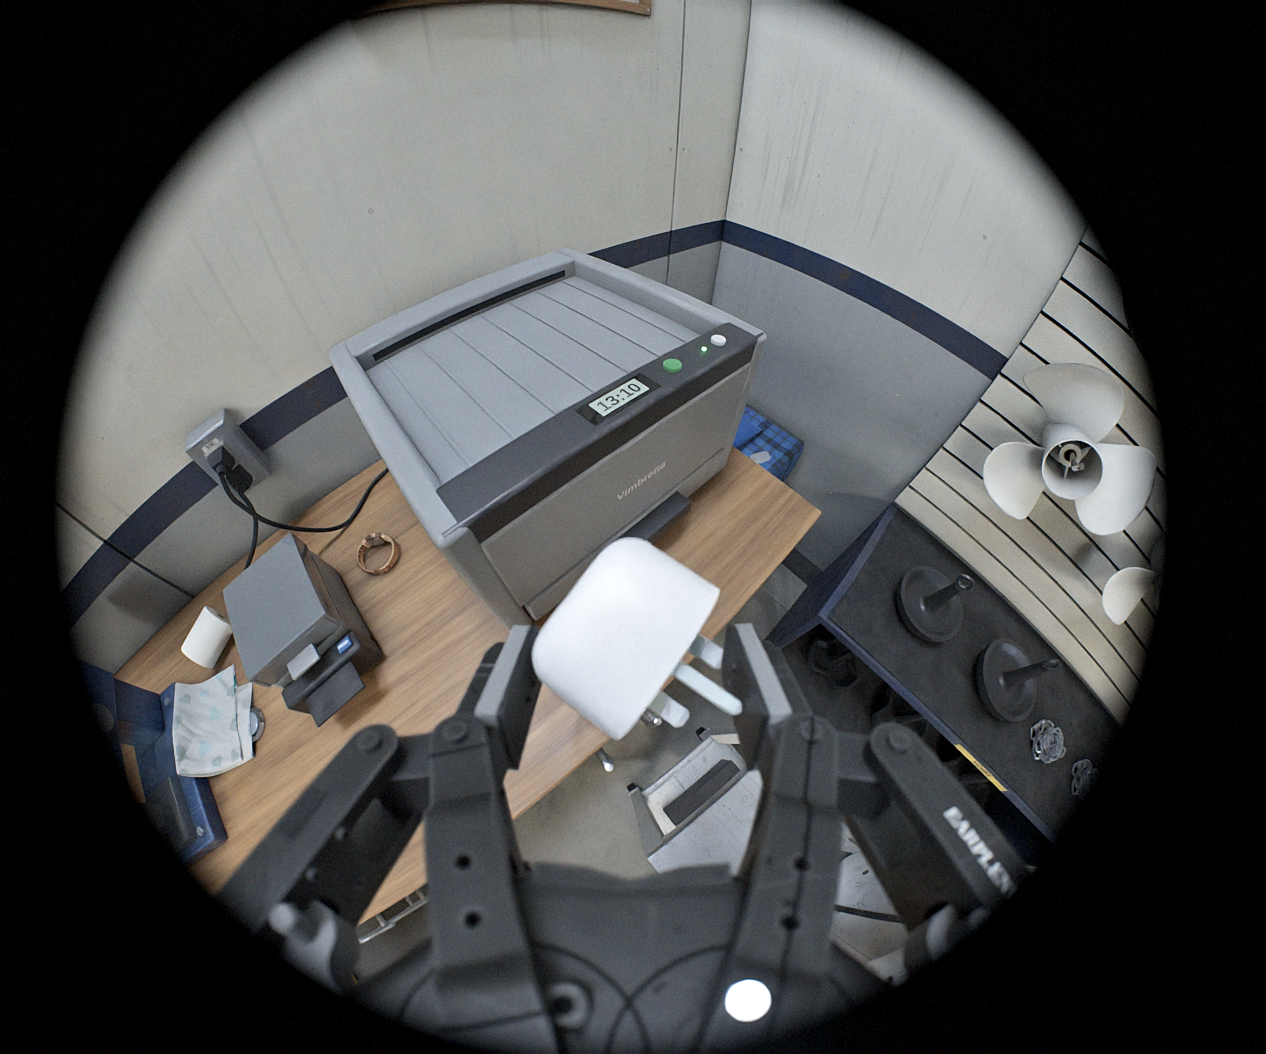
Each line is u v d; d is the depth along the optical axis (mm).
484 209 472
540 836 960
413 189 387
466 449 335
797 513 552
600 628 90
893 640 710
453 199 432
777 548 520
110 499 290
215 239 256
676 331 443
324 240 355
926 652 687
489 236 509
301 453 512
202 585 474
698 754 925
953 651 681
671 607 91
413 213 410
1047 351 425
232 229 264
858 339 758
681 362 356
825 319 794
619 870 901
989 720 579
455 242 480
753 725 79
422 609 474
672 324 453
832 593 791
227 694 380
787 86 485
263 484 487
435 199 416
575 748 383
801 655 1173
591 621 90
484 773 61
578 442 296
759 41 440
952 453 705
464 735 68
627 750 1116
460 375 401
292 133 239
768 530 537
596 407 317
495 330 454
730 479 590
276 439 467
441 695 412
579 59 367
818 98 466
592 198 572
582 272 528
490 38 284
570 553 397
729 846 408
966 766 847
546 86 379
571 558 407
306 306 392
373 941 696
